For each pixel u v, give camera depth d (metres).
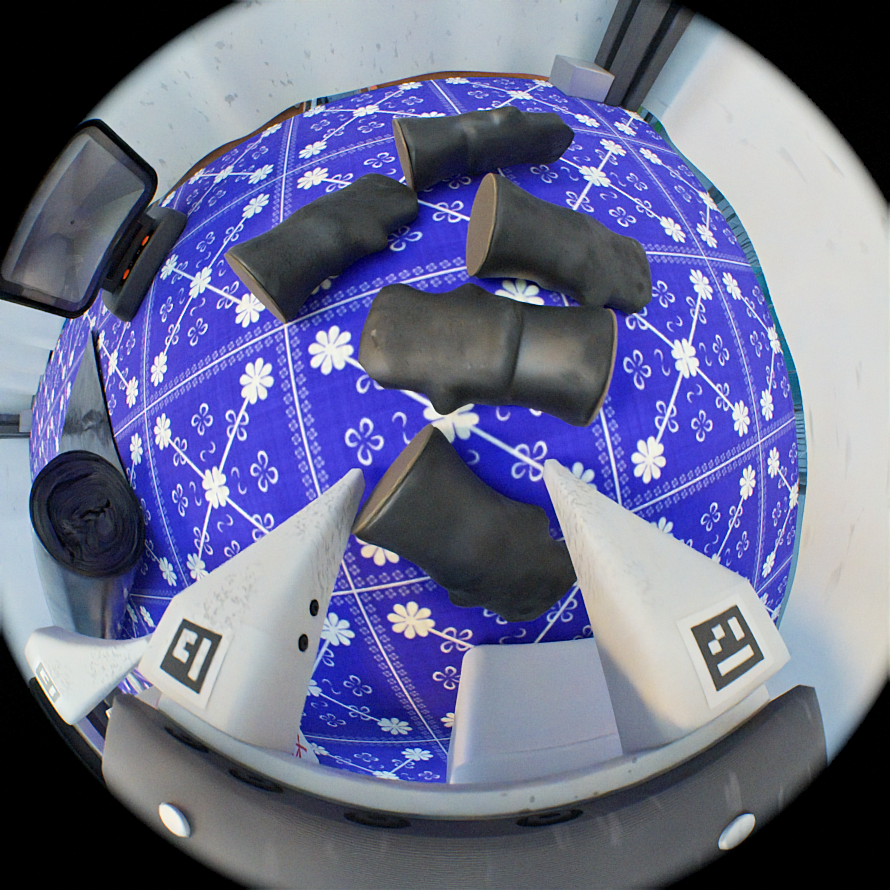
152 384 0.102
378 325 0.091
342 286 0.104
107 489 0.081
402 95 0.101
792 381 0.305
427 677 0.106
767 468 0.108
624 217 0.105
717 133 0.058
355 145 0.102
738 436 0.107
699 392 0.106
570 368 0.072
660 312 0.106
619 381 0.106
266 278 0.070
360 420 0.105
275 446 0.104
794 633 0.089
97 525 0.065
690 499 0.107
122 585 0.068
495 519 0.079
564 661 0.087
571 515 0.070
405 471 0.066
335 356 0.104
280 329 0.103
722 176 0.091
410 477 0.066
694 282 0.106
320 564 0.060
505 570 0.082
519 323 0.075
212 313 0.103
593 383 0.070
